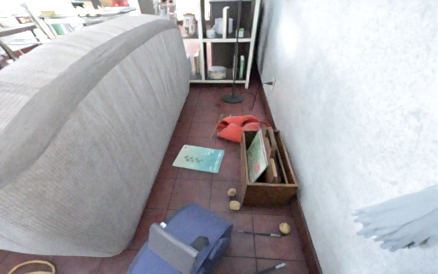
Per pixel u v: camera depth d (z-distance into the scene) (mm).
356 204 484
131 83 641
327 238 610
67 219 398
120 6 1813
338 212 558
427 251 314
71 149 384
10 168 298
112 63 550
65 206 384
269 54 1558
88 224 469
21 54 3109
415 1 351
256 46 2285
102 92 501
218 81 1904
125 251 775
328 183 616
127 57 631
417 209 252
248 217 875
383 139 410
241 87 1966
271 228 834
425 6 333
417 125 339
